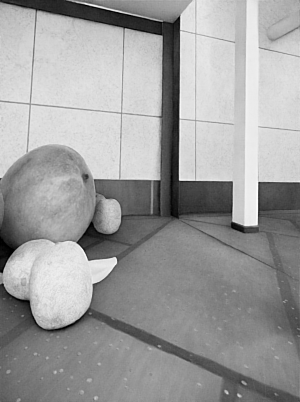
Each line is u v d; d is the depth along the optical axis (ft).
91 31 1.724
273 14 2.268
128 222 1.508
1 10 1.554
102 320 0.582
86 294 0.546
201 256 1.006
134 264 0.903
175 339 0.530
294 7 2.360
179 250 1.065
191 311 0.632
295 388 0.424
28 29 1.595
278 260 0.997
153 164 1.787
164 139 1.772
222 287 0.761
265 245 1.177
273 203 2.091
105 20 1.705
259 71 2.163
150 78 1.834
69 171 0.889
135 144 1.757
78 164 0.974
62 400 0.387
